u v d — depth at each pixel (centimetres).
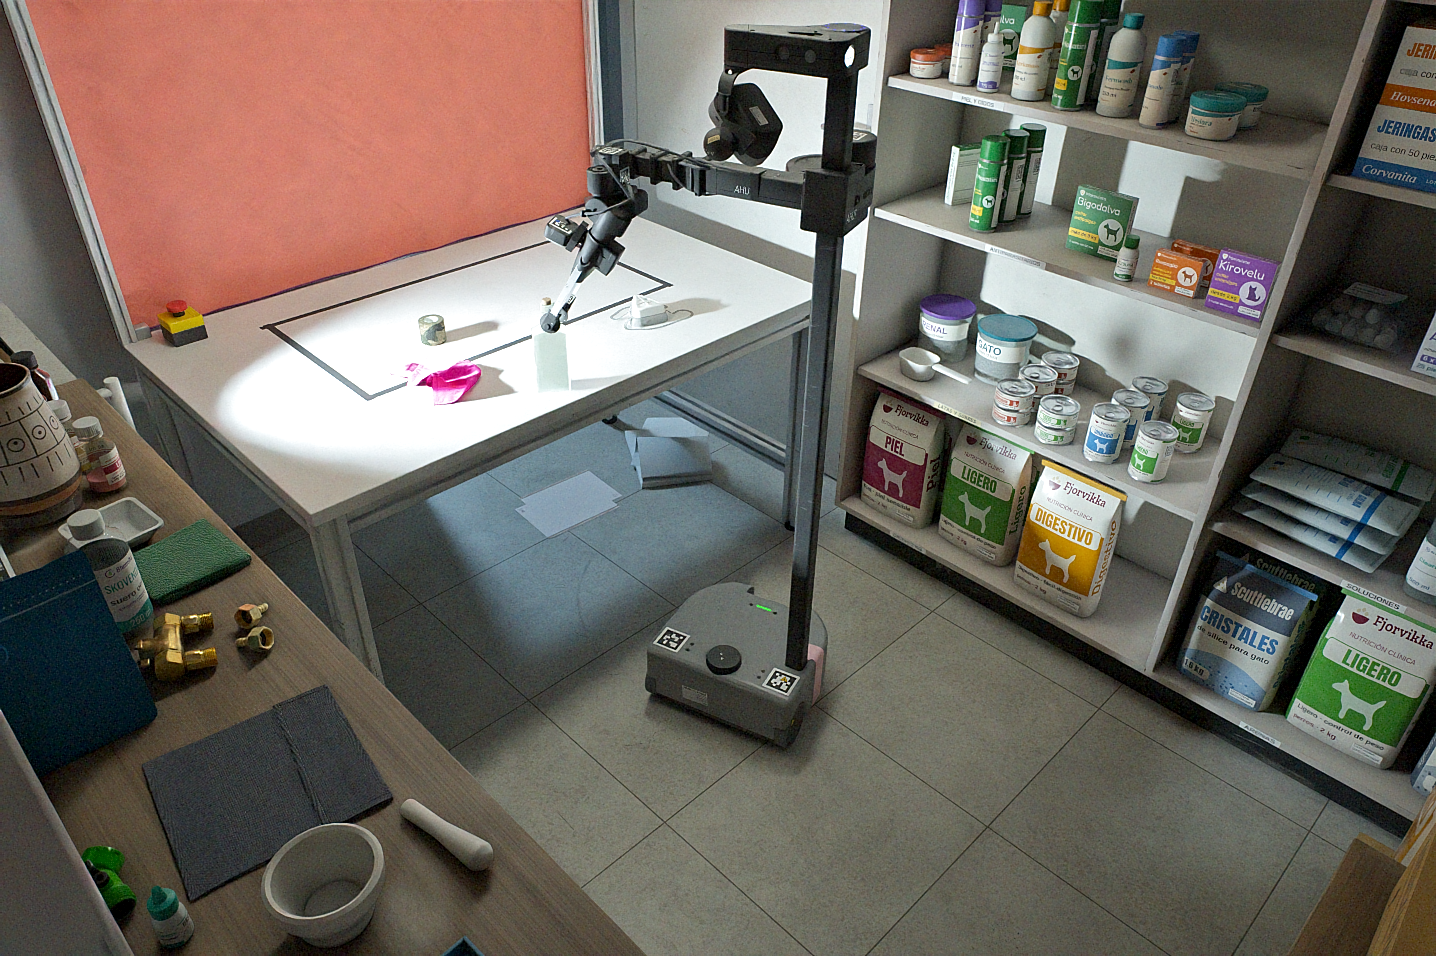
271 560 266.5
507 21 250.5
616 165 172.8
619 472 303.5
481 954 79.9
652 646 219.1
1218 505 201.1
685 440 304.0
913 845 197.1
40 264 209.6
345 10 222.2
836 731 220.8
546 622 248.3
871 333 248.9
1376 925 116.7
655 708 225.5
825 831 199.4
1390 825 200.4
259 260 230.7
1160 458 205.9
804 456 185.2
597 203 173.9
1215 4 192.2
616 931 84.5
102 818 92.9
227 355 211.2
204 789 95.3
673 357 213.6
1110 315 231.7
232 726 101.8
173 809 93.4
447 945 83.2
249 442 183.4
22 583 90.7
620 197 176.1
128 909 84.7
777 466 273.6
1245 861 195.3
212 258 223.6
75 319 218.5
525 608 252.4
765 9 253.8
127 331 214.0
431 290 240.1
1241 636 206.0
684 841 197.0
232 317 226.3
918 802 205.5
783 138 265.5
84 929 11.3
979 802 205.8
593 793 206.1
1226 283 181.9
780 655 217.2
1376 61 155.4
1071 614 235.9
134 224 209.9
